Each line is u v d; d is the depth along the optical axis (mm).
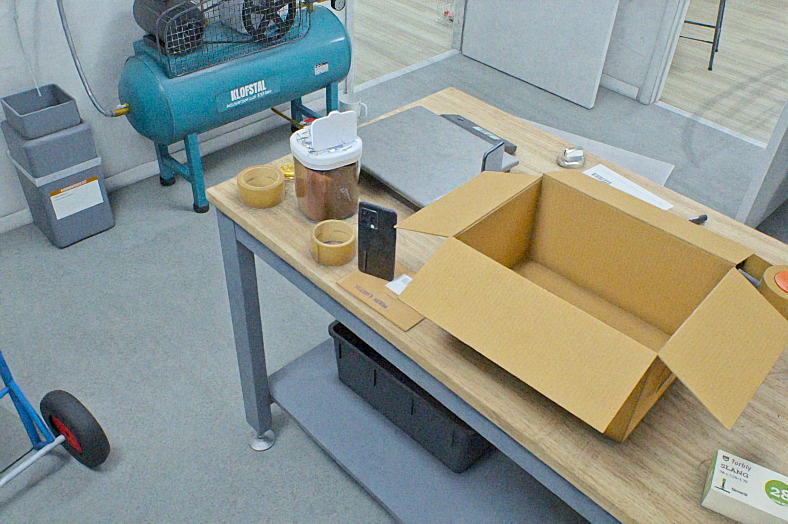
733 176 3366
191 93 2623
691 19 4983
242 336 1779
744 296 1069
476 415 1167
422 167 1559
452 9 4765
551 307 1010
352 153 1381
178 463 2013
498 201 1211
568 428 1083
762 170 2682
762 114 3887
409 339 1214
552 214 1301
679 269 1168
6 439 2036
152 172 3130
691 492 1006
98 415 2129
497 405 1111
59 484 1945
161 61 2531
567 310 1002
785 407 1135
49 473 1969
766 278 1299
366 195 1546
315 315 2504
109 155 2952
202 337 2397
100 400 2172
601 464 1035
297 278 1426
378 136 1656
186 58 2532
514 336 1002
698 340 985
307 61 2938
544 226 1328
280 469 2013
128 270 2644
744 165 3451
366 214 1243
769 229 3042
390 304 1275
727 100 4002
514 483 1761
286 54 2869
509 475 1778
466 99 1926
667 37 3669
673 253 1162
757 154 3541
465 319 1035
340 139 1381
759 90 4125
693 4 5229
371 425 1878
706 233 1213
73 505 1898
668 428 1092
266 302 2544
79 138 2541
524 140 1766
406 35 4519
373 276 1333
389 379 1756
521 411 1104
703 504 986
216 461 2024
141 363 2295
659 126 3723
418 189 1491
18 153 2514
